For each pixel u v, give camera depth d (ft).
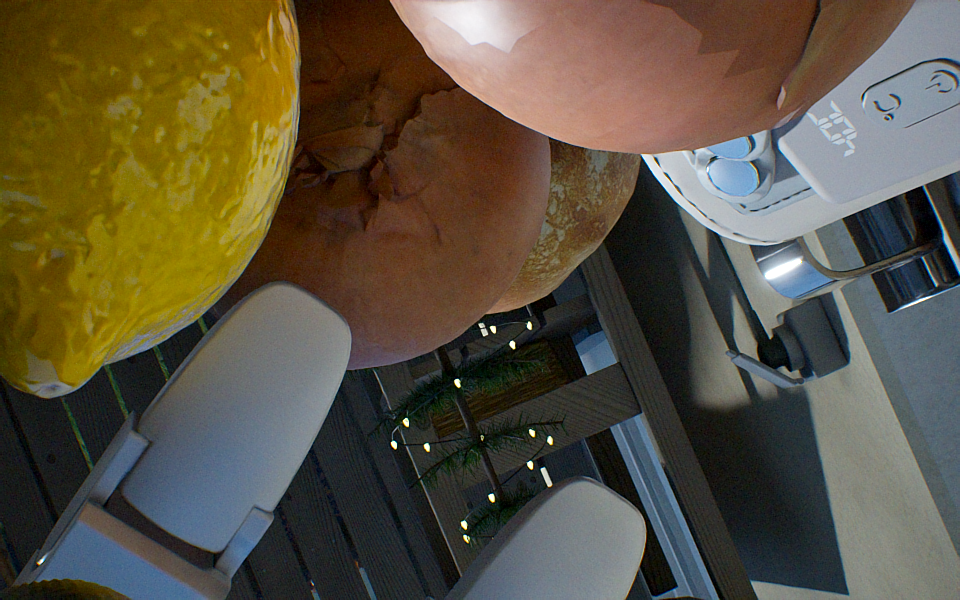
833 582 9.809
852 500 8.796
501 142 1.279
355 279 1.253
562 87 0.788
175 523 1.077
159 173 0.691
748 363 7.977
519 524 1.112
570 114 0.804
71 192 0.680
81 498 1.086
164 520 1.076
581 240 1.882
